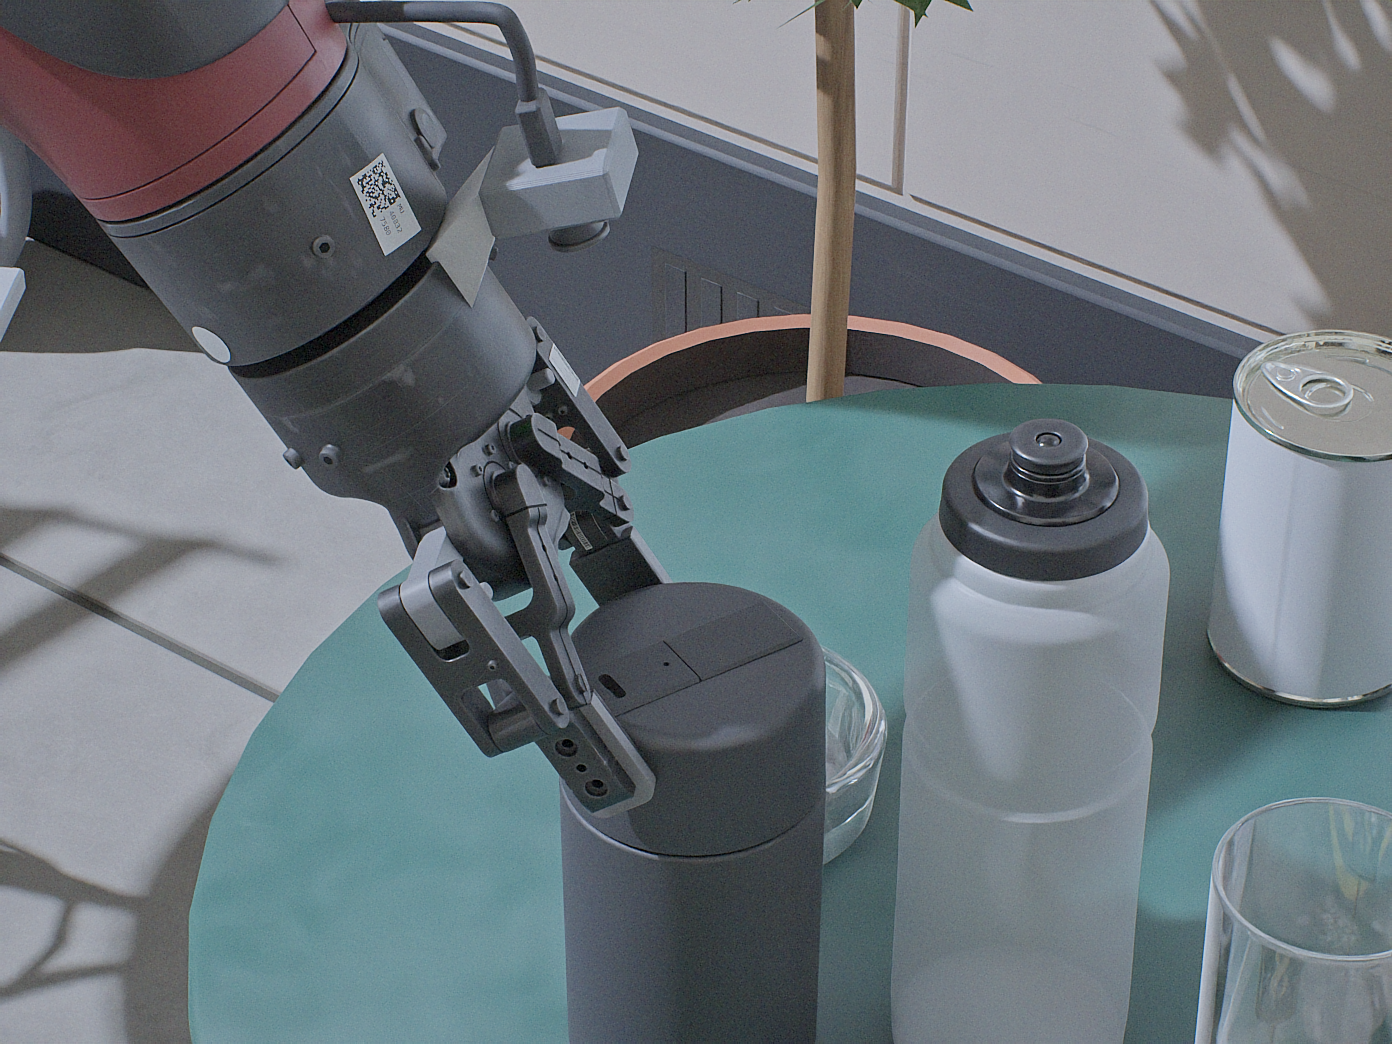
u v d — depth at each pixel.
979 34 2.167
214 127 0.914
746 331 2.204
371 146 0.942
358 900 1.196
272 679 2.410
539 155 0.938
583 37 2.375
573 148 0.945
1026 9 2.136
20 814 2.303
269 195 0.926
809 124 2.290
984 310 2.259
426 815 1.230
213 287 0.940
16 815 2.303
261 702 2.393
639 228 2.413
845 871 1.207
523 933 1.183
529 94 0.932
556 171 0.936
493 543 0.984
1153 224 2.159
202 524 2.548
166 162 0.917
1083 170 2.171
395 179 0.948
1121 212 2.170
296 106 0.924
